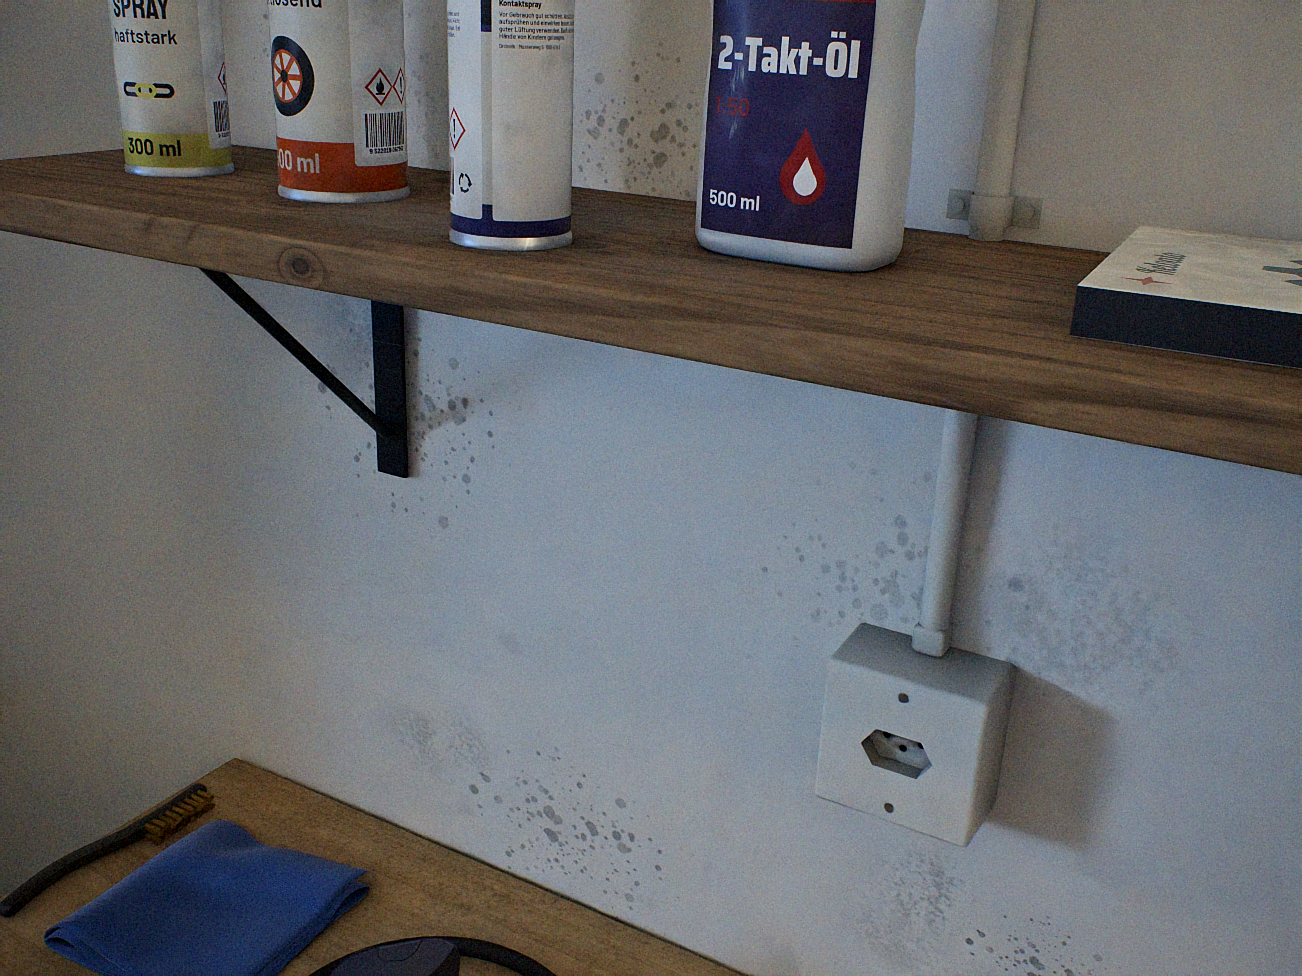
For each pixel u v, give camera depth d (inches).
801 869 30.50
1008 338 16.32
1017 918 27.89
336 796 38.66
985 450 25.11
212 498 37.46
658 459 29.09
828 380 16.67
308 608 36.74
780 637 28.84
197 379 36.24
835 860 29.91
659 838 32.51
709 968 32.31
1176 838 25.49
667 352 17.79
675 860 32.46
